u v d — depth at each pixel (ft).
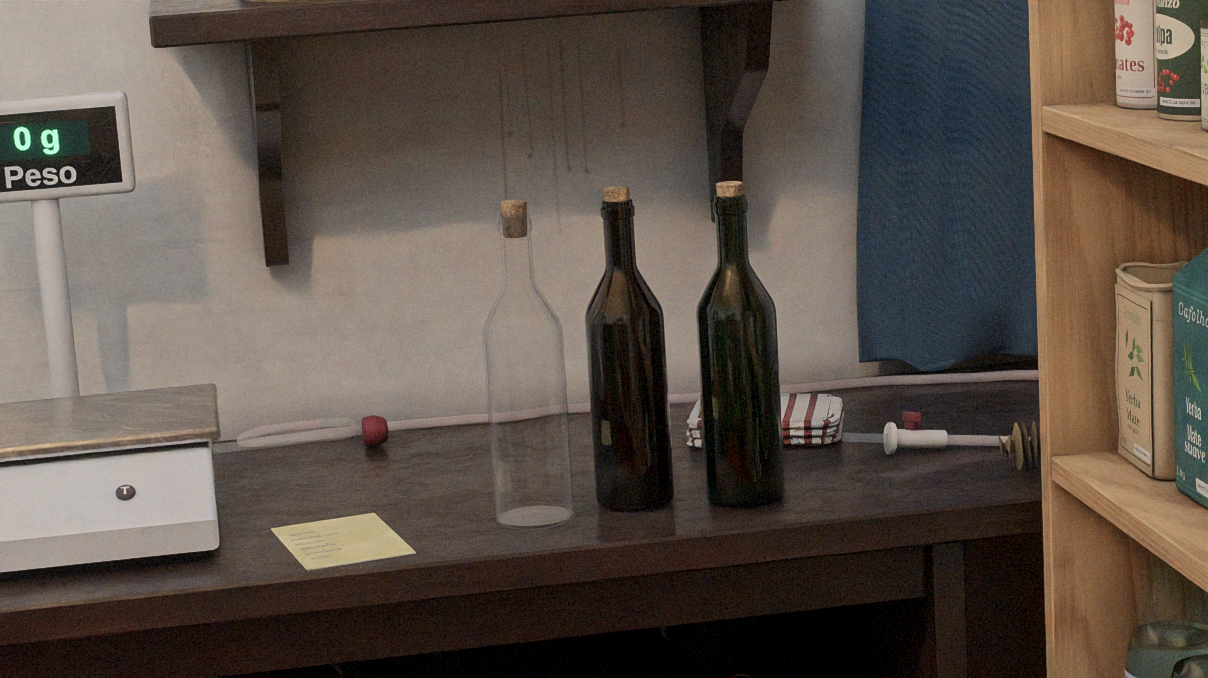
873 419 8.683
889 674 8.354
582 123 8.989
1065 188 7.158
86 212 8.763
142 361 8.894
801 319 9.263
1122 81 6.922
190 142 8.775
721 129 8.803
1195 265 6.705
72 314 8.822
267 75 8.028
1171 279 7.195
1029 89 9.041
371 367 9.033
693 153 9.077
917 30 8.924
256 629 7.454
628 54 8.969
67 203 8.746
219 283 8.886
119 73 8.690
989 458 8.084
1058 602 7.399
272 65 8.010
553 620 7.600
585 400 9.187
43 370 8.843
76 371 8.313
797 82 9.090
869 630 8.565
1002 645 9.644
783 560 7.515
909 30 8.936
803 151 9.142
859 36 9.095
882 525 7.540
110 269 8.814
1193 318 6.613
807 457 8.238
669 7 7.962
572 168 9.015
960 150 9.043
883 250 9.088
